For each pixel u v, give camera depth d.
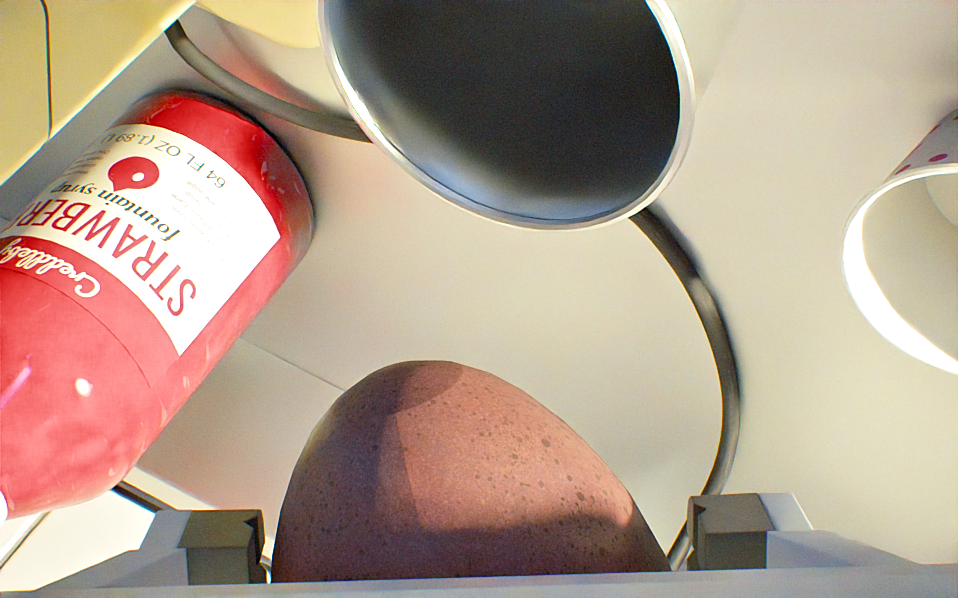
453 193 0.422
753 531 0.219
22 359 0.601
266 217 0.686
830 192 0.589
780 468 0.694
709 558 0.220
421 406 0.219
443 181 0.424
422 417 0.218
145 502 0.779
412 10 0.432
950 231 0.567
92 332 0.615
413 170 0.422
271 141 0.696
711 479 0.699
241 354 0.799
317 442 0.225
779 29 0.554
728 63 0.572
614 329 0.684
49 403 0.603
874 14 0.534
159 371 0.636
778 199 0.601
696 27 0.372
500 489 0.214
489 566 0.211
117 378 0.618
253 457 0.761
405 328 0.745
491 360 0.732
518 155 0.432
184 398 0.664
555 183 0.424
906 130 0.558
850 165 0.577
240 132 0.690
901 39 0.536
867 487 0.678
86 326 0.614
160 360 0.636
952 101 0.542
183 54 0.666
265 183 0.688
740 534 0.219
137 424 0.630
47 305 0.612
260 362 0.798
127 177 0.660
